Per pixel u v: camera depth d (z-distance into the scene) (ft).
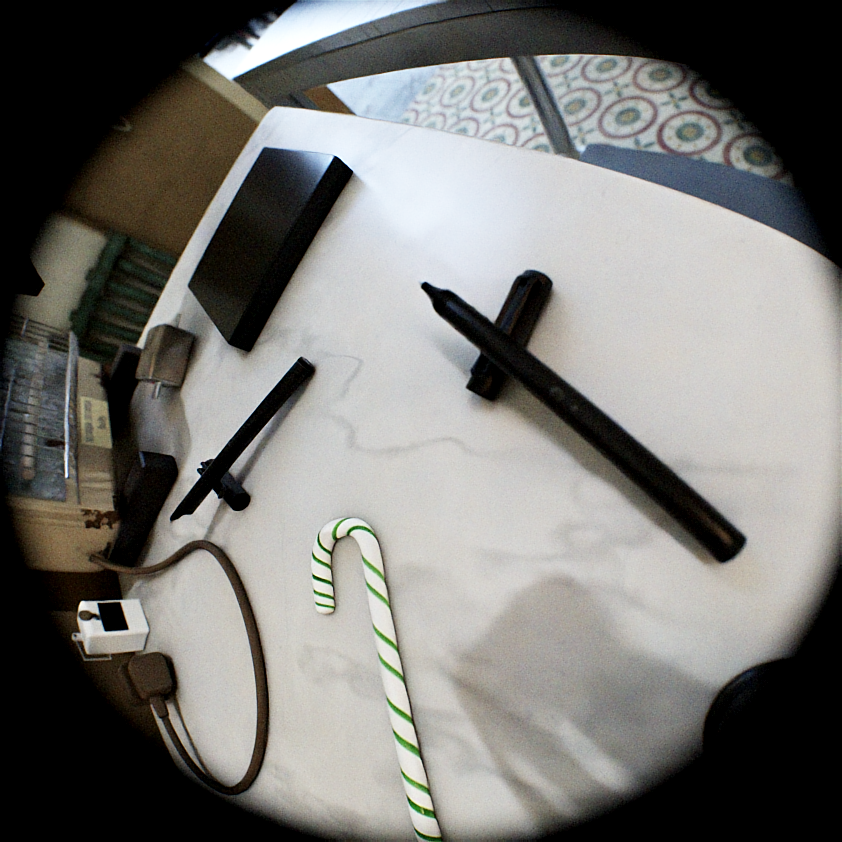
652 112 3.120
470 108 4.491
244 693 0.654
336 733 0.521
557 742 0.364
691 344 0.380
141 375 1.042
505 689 0.409
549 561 0.416
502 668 0.416
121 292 4.017
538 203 0.523
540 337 0.480
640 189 0.443
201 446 0.927
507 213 0.550
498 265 0.539
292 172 0.857
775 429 0.322
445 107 4.770
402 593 0.512
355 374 0.659
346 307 0.713
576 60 3.729
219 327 0.880
